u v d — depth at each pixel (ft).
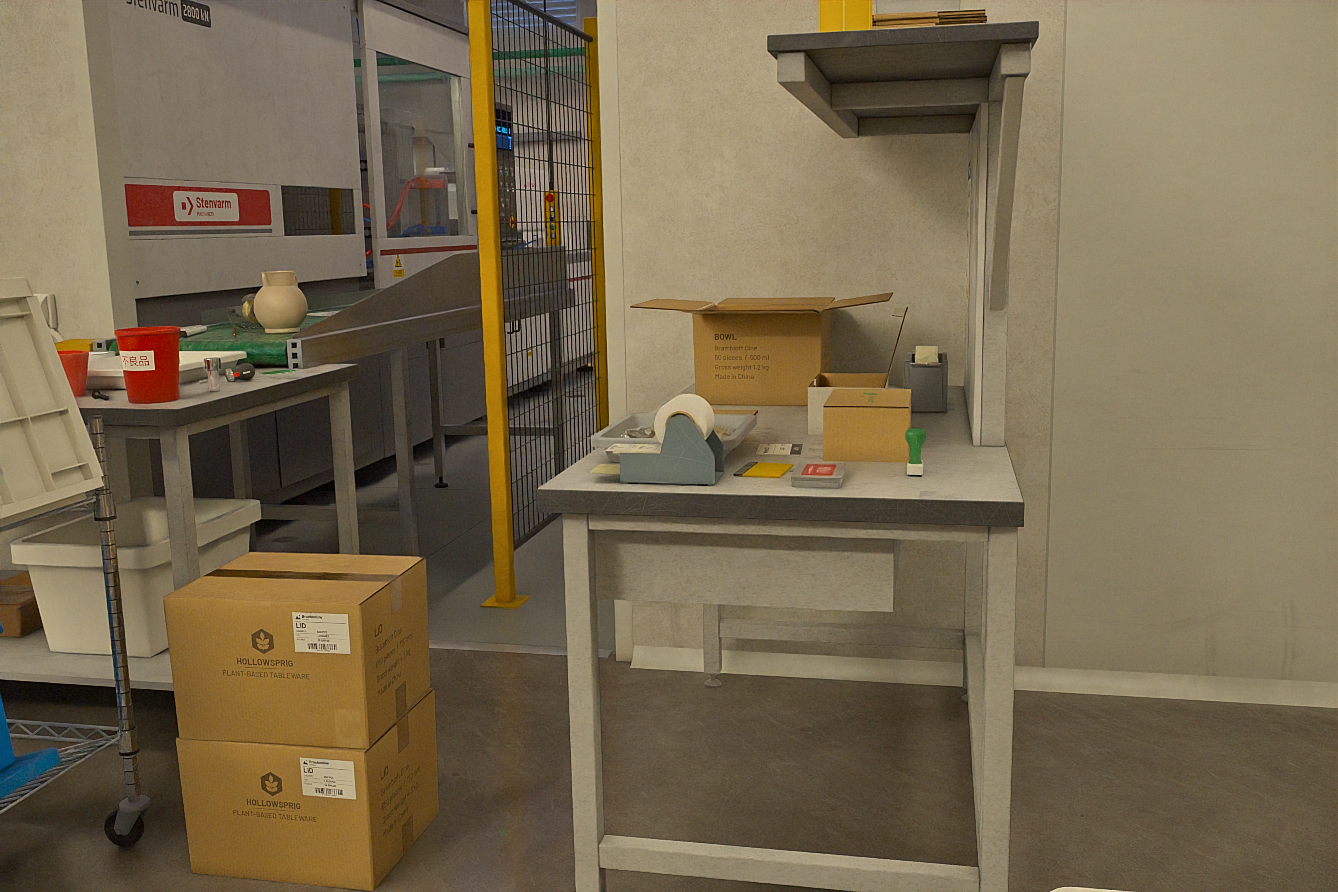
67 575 9.109
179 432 8.271
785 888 6.984
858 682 10.077
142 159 12.625
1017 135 5.633
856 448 6.516
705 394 8.659
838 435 6.524
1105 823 7.654
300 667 6.885
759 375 8.552
